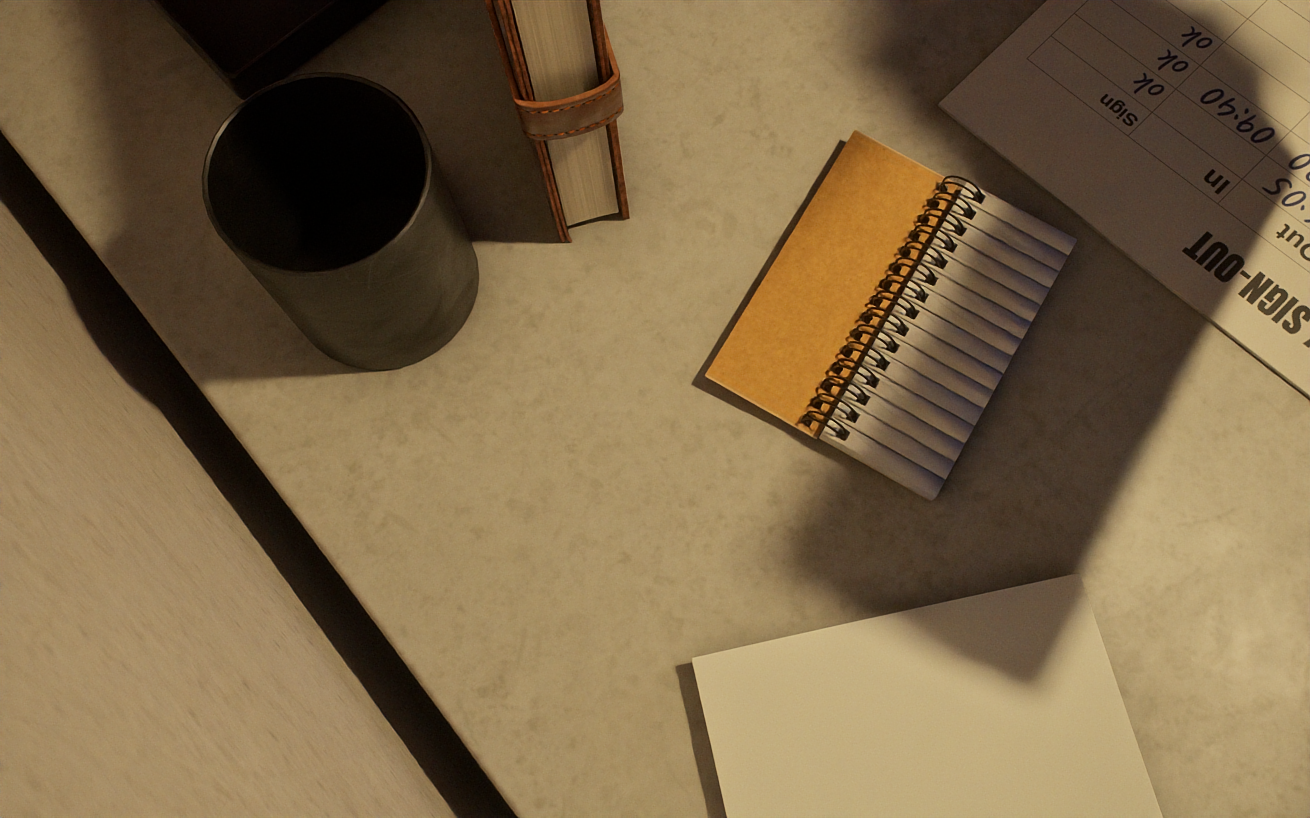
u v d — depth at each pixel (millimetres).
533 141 481
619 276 554
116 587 325
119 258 565
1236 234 546
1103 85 569
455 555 520
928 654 492
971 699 486
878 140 569
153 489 447
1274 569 507
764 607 510
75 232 781
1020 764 479
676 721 498
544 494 527
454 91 584
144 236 567
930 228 549
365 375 545
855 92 576
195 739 296
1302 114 561
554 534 521
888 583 511
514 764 496
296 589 564
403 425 538
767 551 516
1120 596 506
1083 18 579
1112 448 524
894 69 579
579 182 523
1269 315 535
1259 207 549
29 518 304
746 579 513
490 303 552
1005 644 492
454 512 526
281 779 335
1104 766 478
